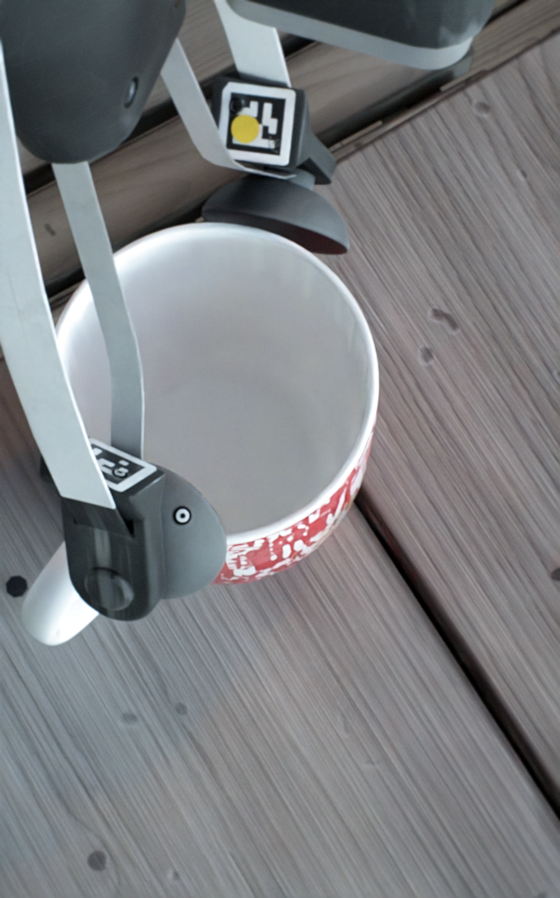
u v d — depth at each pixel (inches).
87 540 16.06
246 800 20.13
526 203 21.78
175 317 20.18
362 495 20.97
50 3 11.78
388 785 20.15
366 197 21.82
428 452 21.04
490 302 21.48
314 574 20.74
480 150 21.95
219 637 20.57
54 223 34.33
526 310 21.45
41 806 20.14
